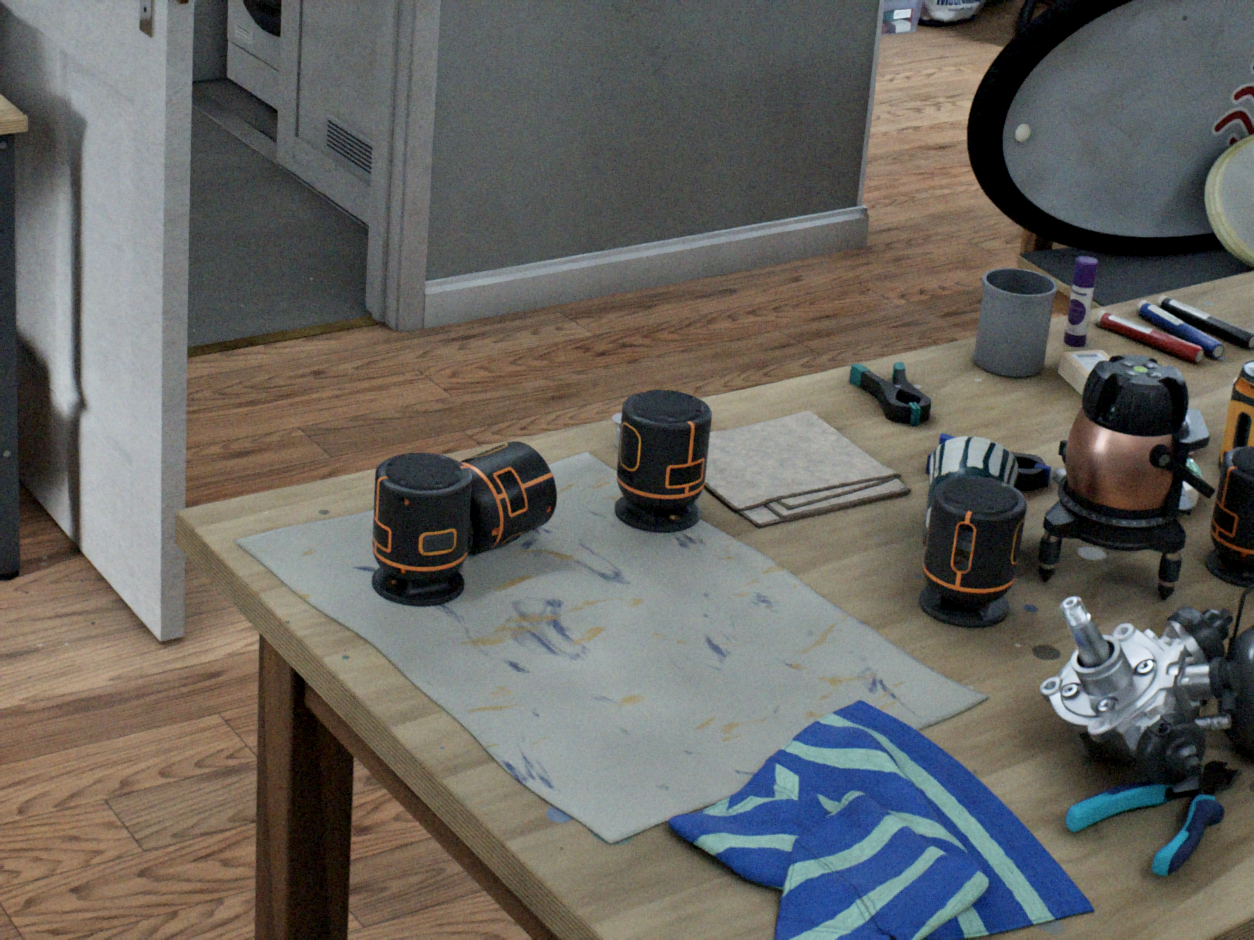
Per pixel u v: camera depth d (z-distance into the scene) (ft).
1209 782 5.665
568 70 15.435
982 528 6.366
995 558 6.400
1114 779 5.750
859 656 6.274
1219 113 14.159
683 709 5.969
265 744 6.955
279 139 18.047
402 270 15.128
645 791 5.597
